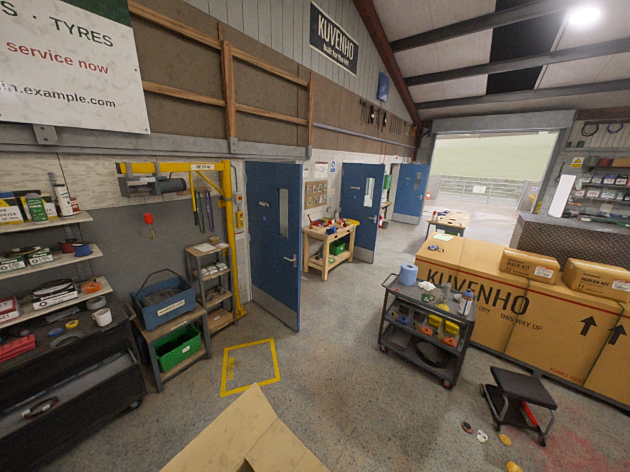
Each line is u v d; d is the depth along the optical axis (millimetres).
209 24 2133
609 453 1698
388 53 4922
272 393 2039
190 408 1895
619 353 1886
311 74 3333
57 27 1372
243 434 1401
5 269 1332
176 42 1958
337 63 3793
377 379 2206
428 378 2235
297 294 2592
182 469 1197
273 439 1417
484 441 1736
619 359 1894
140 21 1747
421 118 8266
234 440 1364
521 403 1952
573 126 6182
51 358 1341
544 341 2172
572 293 2014
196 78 2141
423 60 5369
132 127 1753
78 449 1610
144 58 1811
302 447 1383
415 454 1650
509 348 2364
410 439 1739
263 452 1353
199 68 2144
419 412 1929
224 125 2457
